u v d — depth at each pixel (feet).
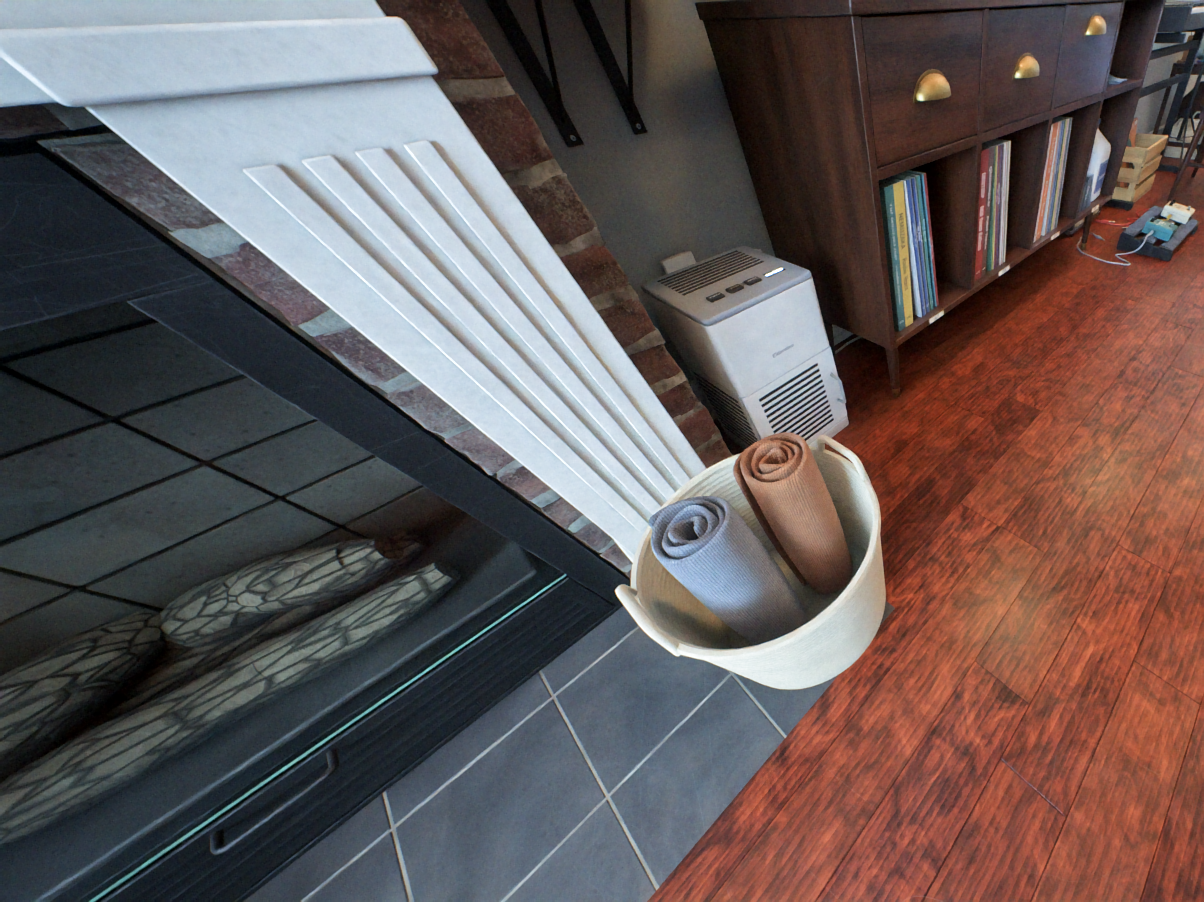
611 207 2.587
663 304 2.466
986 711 2.133
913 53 2.216
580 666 2.338
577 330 1.582
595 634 2.458
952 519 2.935
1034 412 3.674
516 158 1.401
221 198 0.947
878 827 1.843
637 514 2.116
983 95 2.769
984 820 1.849
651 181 2.686
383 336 1.221
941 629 2.420
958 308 4.969
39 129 0.875
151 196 0.985
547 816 1.901
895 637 2.397
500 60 2.010
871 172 2.342
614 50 2.293
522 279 1.390
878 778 1.960
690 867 1.774
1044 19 2.907
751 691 2.227
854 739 2.068
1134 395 3.792
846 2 1.837
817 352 2.956
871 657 2.327
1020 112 3.170
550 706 2.206
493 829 1.876
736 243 3.290
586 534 2.182
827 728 2.103
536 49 2.080
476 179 1.225
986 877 1.728
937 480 3.180
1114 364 4.121
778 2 2.039
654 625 1.484
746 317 2.399
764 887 1.727
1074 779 1.937
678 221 2.907
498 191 1.269
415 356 1.288
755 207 3.280
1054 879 1.719
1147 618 2.429
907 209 2.789
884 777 1.962
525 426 1.580
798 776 1.974
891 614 2.488
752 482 1.698
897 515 2.971
